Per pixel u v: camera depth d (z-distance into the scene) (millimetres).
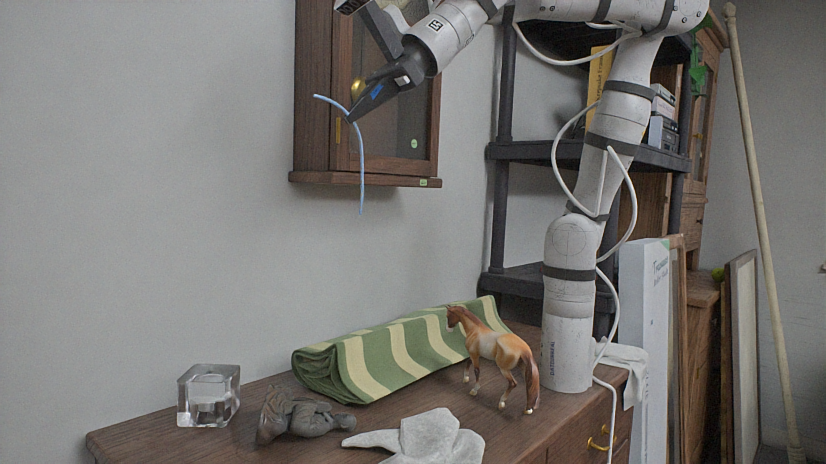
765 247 2173
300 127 922
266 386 882
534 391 761
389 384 852
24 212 637
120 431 707
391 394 868
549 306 914
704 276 2308
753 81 2435
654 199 1880
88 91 678
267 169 904
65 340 687
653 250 1269
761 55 2408
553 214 1865
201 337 840
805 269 2345
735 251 2525
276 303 949
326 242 1029
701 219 2318
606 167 871
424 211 1268
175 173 779
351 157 889
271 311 942
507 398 871
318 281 1023
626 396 1075
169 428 721
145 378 775
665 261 1367
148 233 757
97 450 667
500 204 1439
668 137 1618
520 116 1599
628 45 856
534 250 1773
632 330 1236
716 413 2393
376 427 748
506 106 1409
